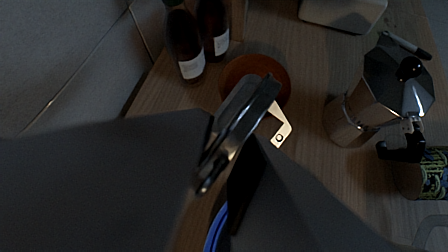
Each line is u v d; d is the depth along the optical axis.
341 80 0.469
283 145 0.366
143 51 0.413
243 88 0.134
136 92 0.413
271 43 0.504
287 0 0.603
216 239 0.260
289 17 0.564
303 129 0.390
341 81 0.467
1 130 0.191
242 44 0.490
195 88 0.408
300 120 0.400
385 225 0.304
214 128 0.129
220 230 0.268
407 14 0.649
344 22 0.525
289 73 0.462
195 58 0.346
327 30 0.555
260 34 0.515
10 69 0.185
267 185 0.052
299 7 0.531
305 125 0.395
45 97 0.222
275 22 0.546
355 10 0.494
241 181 0.065
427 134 0.411
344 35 0.553
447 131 0.420
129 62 0.372
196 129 0.056
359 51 0.528
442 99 0.470
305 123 0.398
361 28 0.528
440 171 0.298
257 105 0.079
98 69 0.296
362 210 0.313
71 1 0.230
